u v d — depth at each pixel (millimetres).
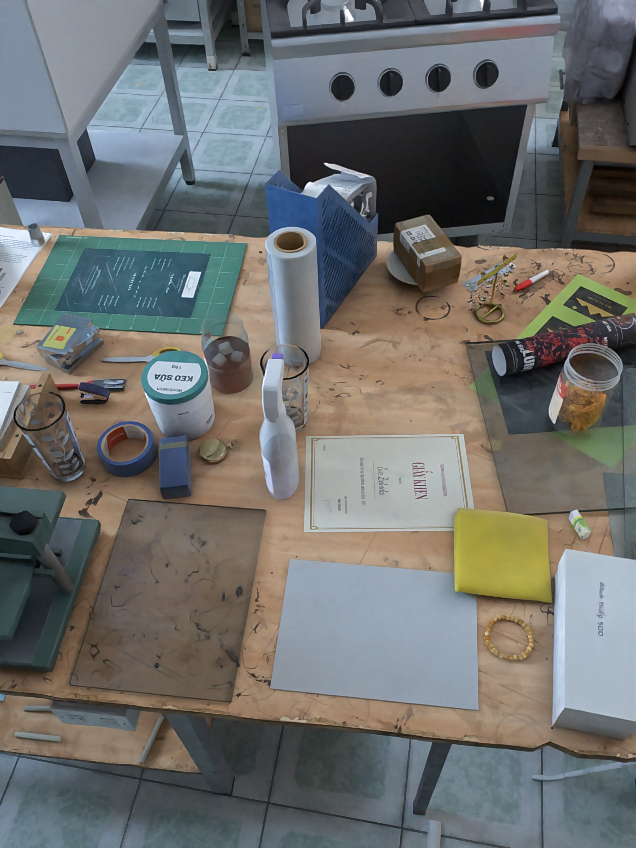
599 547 1184
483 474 1279
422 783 1428
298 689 1059
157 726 1588
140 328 1530
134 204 2684
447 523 1221
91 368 1468
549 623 1109
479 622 1113
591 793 1642
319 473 1292
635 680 970
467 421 1353
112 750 1571
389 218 2649
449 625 1111
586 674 977
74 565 1159
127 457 1328
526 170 3132
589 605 1036
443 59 2092
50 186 2663
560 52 3766
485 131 2798
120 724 1137
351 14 2138
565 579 1062
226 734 1747
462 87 2136
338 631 1111
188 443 1313
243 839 1609
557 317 1512
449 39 2041
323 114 2140
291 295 1302
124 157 2879
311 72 2078
